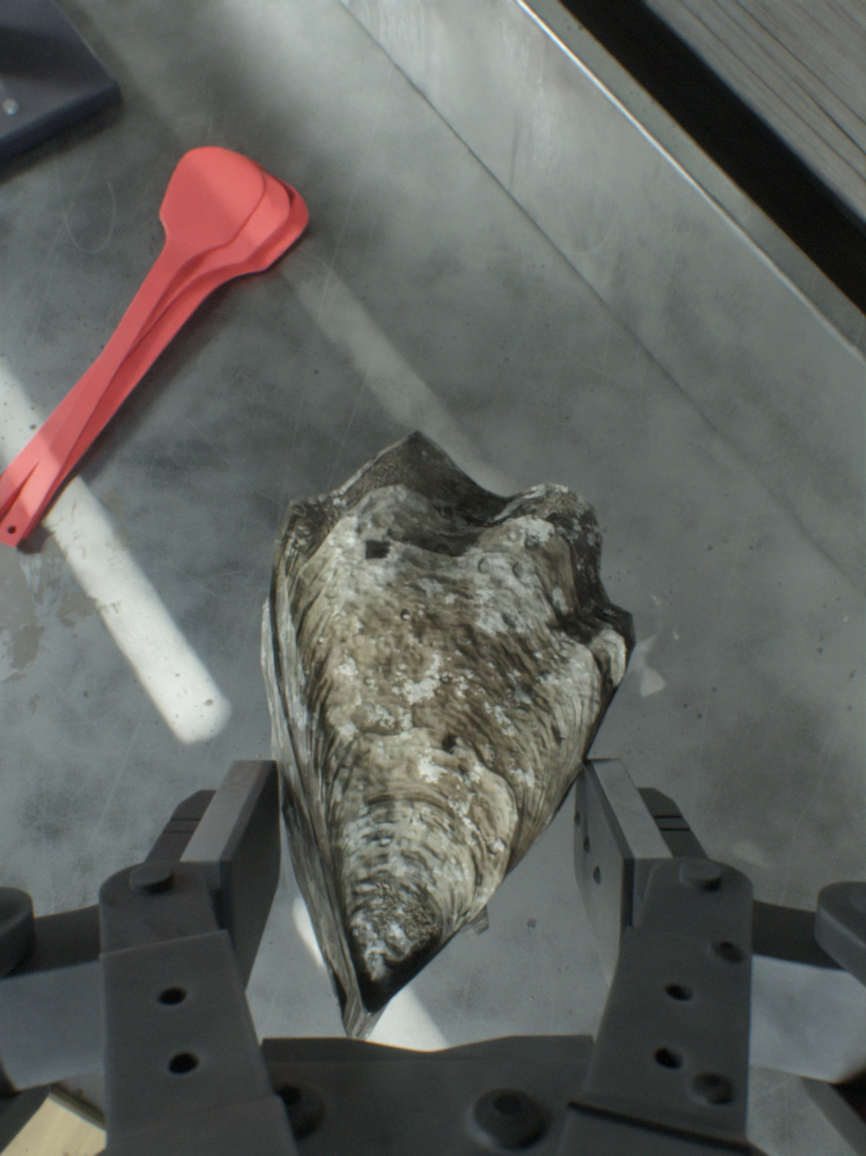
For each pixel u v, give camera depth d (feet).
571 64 1.139
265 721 1.219
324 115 1.514
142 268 1.427
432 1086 0.263
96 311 1.405
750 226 1.057
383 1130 0.247
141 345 1.356
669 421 1.348
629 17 1.514
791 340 1.085
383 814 0.449
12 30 1.517
